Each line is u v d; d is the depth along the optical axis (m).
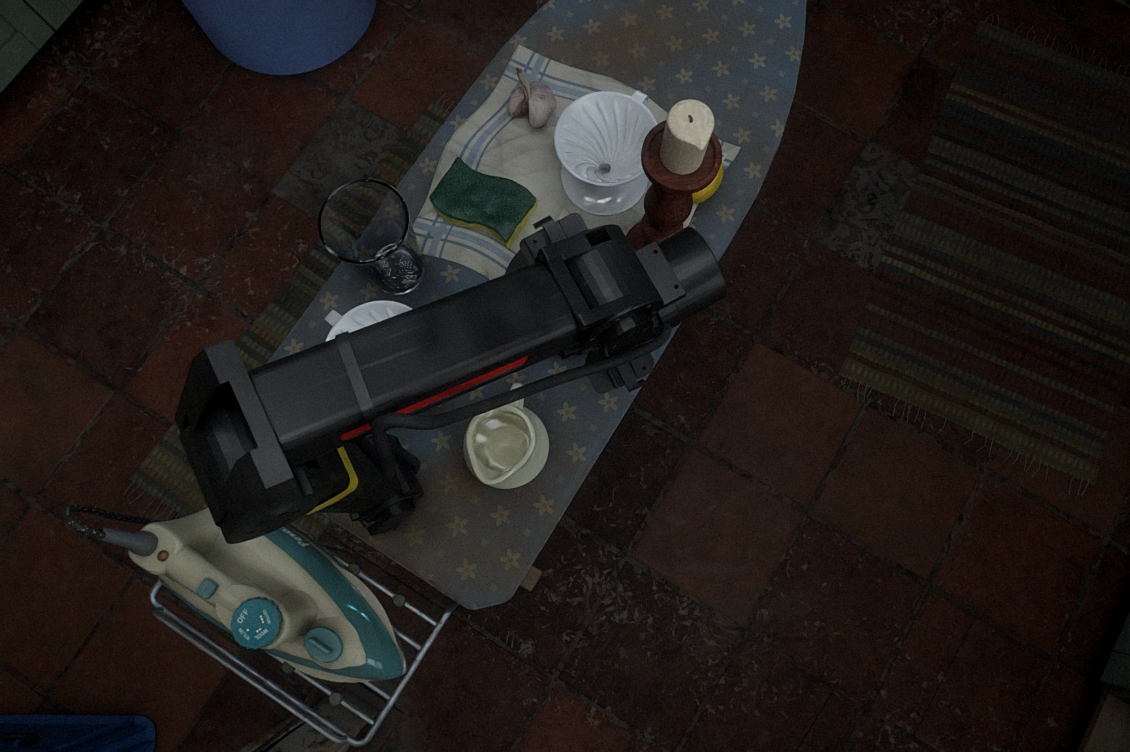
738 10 0.976
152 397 1.752
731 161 0.926
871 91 1.940
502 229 0.878
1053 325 1.796
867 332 1.791
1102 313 1.803
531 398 0.860
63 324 1.791
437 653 1.628
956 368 1.770
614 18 0.973
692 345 1.785
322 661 0.716
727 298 1.812
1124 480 1.717
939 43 1.972
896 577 1.667
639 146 0.860
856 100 1.934
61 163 1.885
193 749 1.583
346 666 0.738
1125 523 1.695
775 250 1.841
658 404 1.753
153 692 1.608
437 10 1.988
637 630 1.640
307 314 0.883
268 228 1.848
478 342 0.452
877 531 1.690
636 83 0.952
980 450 1.731
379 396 0.426
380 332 0.439
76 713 1.598
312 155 1.894
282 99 1.928
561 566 1.670
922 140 1.909
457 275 0.893
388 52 1.960
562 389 0.863
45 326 1.790
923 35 1.977
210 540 0.755
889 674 1.622
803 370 1.773
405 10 1.991
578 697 1.611
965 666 1.626
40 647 1.627
